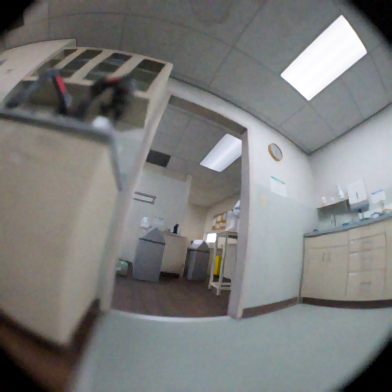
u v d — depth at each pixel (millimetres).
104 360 299
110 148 530
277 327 770
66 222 362
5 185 279
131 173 1071
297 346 455
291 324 774
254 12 686
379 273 532
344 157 1591
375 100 804
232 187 4223
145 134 1223
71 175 405
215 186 4346
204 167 3516
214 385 268
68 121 421
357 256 841
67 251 339
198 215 6031
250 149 1634
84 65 830
